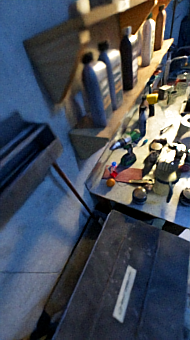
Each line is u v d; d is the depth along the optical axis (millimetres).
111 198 783
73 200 727
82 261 750
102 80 417
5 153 365
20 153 397
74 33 275
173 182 586
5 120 346
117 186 826
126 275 535
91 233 836
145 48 793
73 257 776
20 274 520
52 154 362
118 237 633
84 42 290
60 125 522
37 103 418
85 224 931
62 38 293
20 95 369
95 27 565
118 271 550
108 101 483
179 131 940
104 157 936
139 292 494
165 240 576
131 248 590
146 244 585
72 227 785
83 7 487
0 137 345
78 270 728
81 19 251
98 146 533
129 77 634
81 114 618
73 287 685
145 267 536
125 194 776
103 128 513
